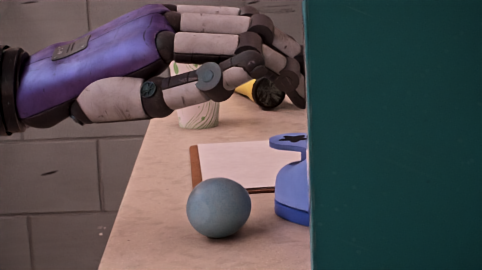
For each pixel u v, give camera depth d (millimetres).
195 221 1308
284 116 1854
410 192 1008
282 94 1900
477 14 978
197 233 1352
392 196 1009
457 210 1012
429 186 1007
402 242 1017
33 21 3464
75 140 3536
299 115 1856
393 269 1022
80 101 1307
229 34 1291
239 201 1312
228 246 1307
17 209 3582
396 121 996
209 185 1312
